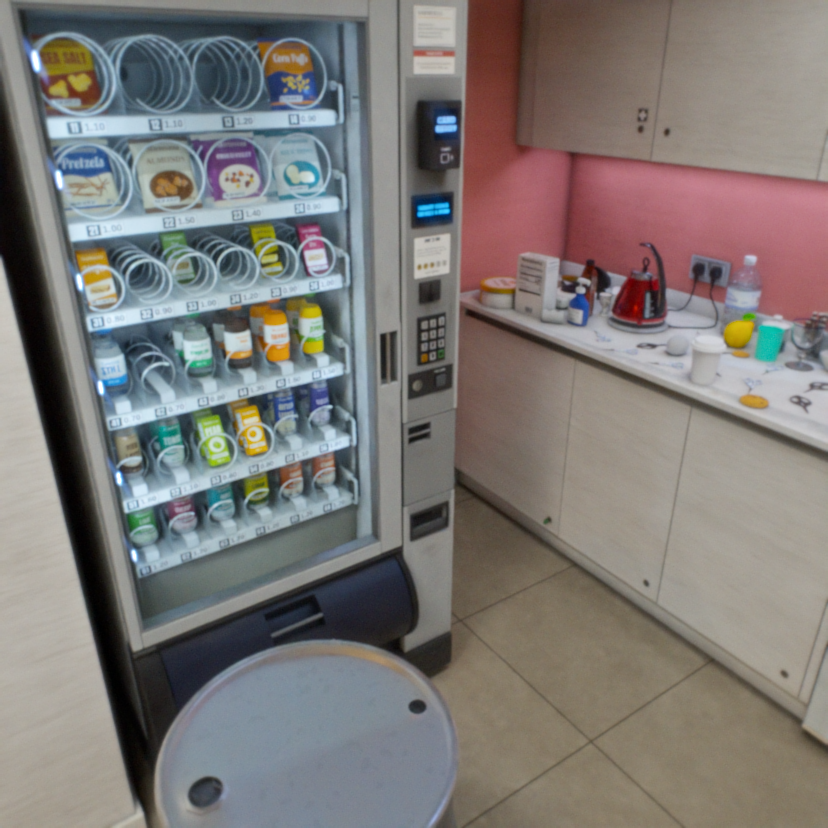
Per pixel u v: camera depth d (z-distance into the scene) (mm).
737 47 2028
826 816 1837
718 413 2103
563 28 2510
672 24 2172
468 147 2728
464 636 2421
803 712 2100
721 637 2227
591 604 2566
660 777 1938
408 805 1081
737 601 2145
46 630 1451
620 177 2860
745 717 2118
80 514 1830
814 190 2264
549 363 2572
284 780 1120
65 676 1511
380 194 1558
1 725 1468
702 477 2142
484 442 3015
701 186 2580
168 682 1631
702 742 2039
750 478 2009
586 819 1830
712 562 2187
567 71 2540
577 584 2666
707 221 2594
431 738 1190
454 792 1898
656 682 2239
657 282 2491
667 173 2682
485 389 2921
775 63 1954
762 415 1921
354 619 1875
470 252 2911
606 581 2664
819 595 1921
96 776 1644
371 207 1558
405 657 2135
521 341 2668
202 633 1713
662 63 2230
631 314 2503
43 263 1291
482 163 2790
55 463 2079
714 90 2114
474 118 2698
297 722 1219
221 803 1081
